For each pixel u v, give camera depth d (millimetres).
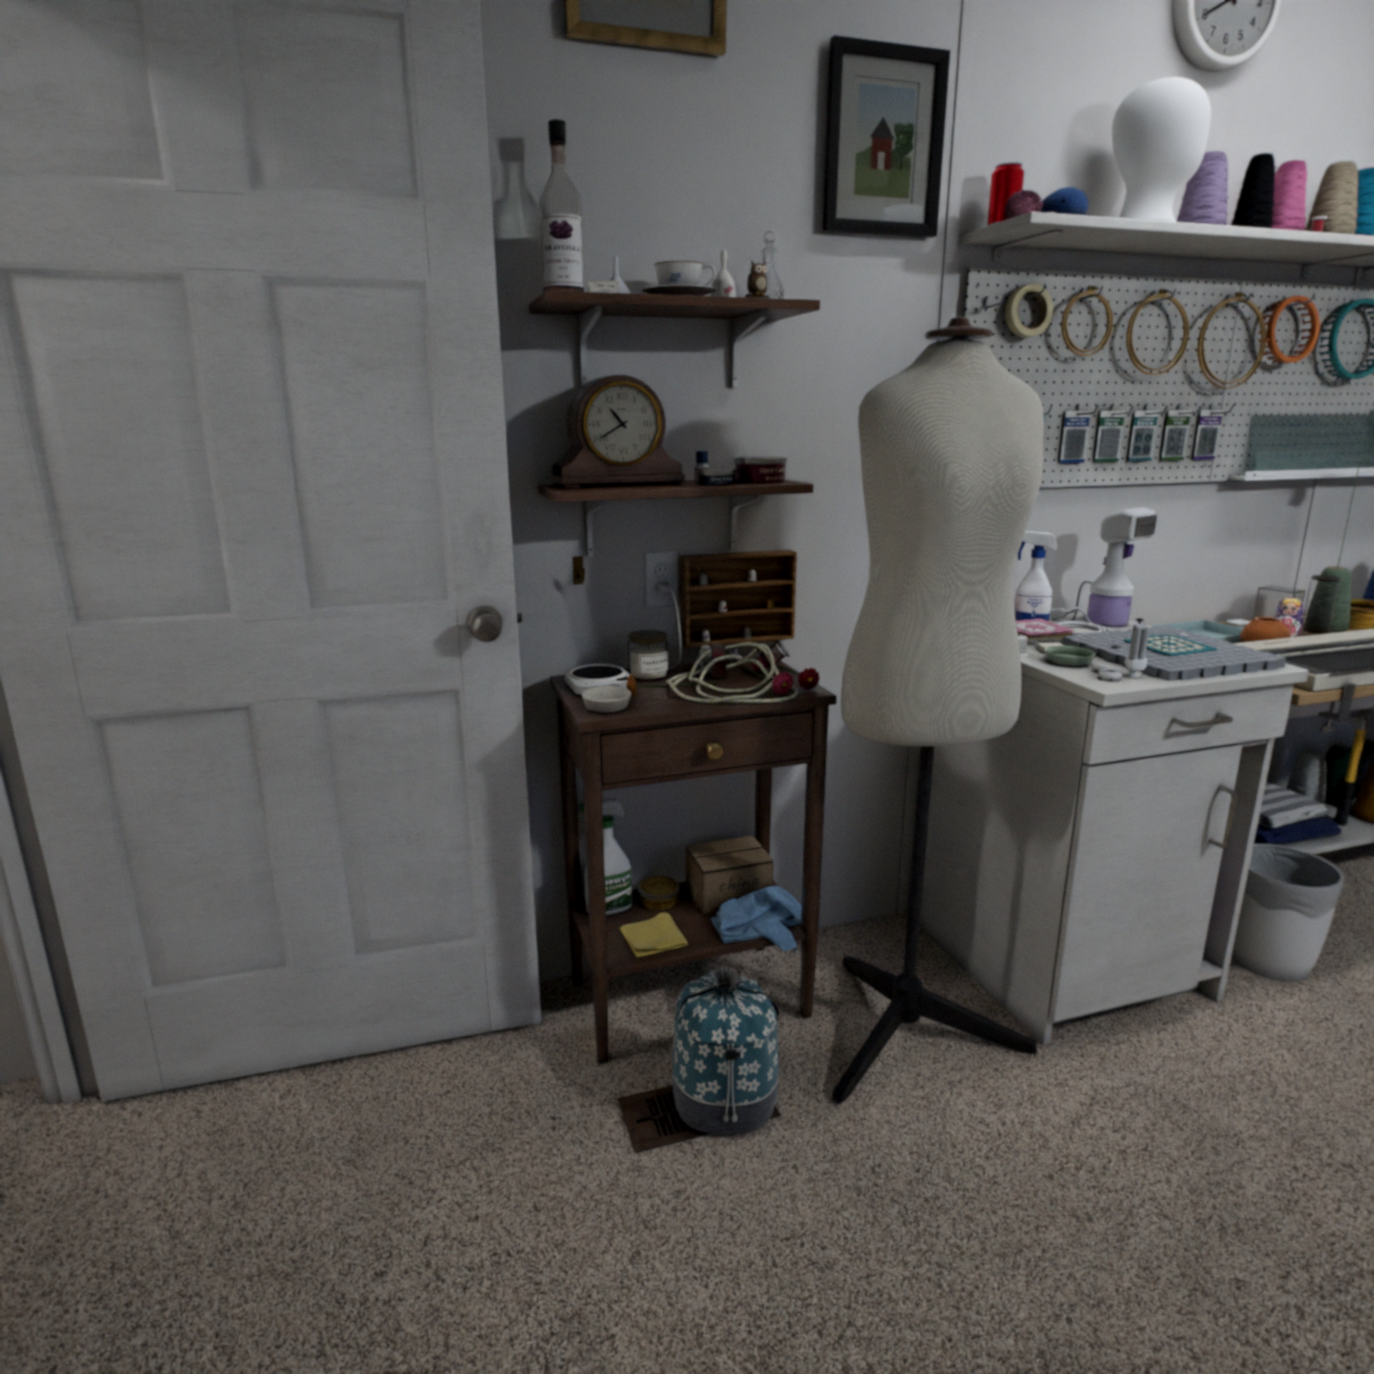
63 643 1485
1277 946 2054
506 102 1588
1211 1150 1610
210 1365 1256
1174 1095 1745
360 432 1520
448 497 1586
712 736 1698
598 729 1608
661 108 1668
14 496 1409
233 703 1585
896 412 1458
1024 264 1978
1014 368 2018
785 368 1877
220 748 1602
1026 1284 1368
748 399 1872
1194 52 1937
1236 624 2345
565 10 1565
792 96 1732
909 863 2341
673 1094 1744
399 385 1516
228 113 1347
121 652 1513
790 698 1713
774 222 1788
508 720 1730
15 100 1278
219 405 1451
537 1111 1711
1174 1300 1338
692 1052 1612
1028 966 1896
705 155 1714
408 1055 1857
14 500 1410
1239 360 2201
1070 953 1795
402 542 1588
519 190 1633
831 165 1764
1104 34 1889
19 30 1258
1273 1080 1777
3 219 1310
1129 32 1905
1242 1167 1572
